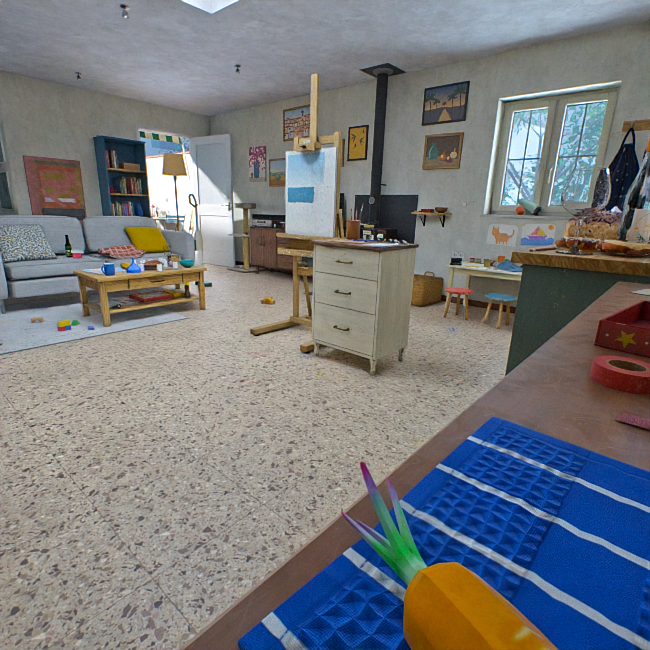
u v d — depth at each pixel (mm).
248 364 2663
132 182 6014
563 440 249
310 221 3046
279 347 3007
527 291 1094
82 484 1481
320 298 2695
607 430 263
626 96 3356
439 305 4541
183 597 1065
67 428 1844
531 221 4001
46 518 1317
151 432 1833
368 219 5247
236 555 1198
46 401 2088
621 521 180
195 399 2158
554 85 3667
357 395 2262
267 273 6413
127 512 1353
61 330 3205
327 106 5337
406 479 208
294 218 3149
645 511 186
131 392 2216
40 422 1888
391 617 134
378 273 2354
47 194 5460
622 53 3322
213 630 131
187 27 3547
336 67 4428
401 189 4862
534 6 3016
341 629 130
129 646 943
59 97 5365
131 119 6078
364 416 2033
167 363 2638
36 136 5267
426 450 234
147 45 3975
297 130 5728
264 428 1894
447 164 4422
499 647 97
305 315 3692
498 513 182
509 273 3691
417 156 4650
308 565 156
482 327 3705
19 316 3588
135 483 1494
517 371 358
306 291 3533
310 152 2920
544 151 3946
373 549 161
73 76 5022
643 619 136
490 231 4275
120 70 4743
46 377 2373
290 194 3129
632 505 190
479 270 3907
